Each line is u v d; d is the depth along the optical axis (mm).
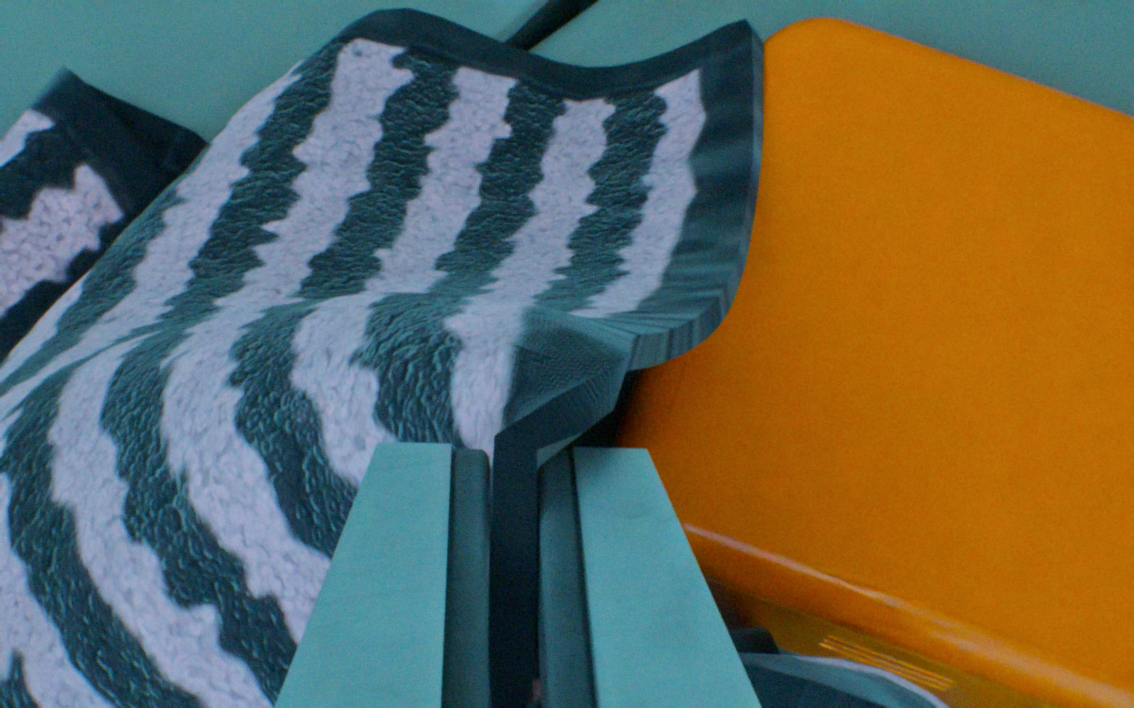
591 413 124
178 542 155
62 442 171
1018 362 239
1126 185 246
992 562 233
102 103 251
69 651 164
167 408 160
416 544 114
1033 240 243
